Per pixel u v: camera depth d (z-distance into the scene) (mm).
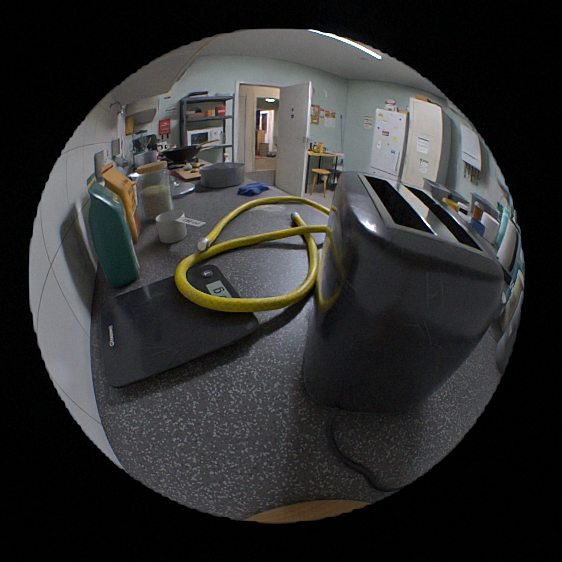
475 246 128
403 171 2828
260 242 474
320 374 183
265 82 2667
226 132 2970
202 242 390
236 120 2909
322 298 179
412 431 171
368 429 185
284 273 399
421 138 2287
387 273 109
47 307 131
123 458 118
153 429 169
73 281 236
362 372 148
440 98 1706
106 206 262
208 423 189
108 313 270
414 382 145
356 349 140
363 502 92
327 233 240
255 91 3909
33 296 92
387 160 2967
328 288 163
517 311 169
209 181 816
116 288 341
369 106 3229
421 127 2181
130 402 188
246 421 196
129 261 335
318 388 192
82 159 284
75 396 120
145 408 188
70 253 239
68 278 218
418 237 117
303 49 1798
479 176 1976
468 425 134
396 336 121
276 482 140
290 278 388
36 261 110
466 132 1591
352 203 154
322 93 3255
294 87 2595
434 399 199
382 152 2979
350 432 184
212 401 211
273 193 776
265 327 301
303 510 97
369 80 2816
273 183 4297
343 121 3892
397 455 149
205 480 133
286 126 3167
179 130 2563
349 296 131
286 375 243
